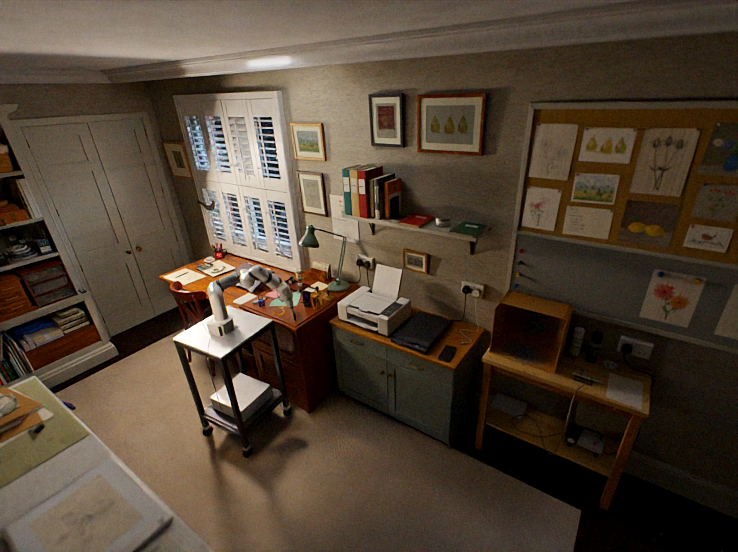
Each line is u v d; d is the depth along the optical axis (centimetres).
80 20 121.8
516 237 213.8
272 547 200.6
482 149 206.5
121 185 361.0
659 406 208.2
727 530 201.5
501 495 222.2
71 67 286.1
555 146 185.6
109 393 310.1
